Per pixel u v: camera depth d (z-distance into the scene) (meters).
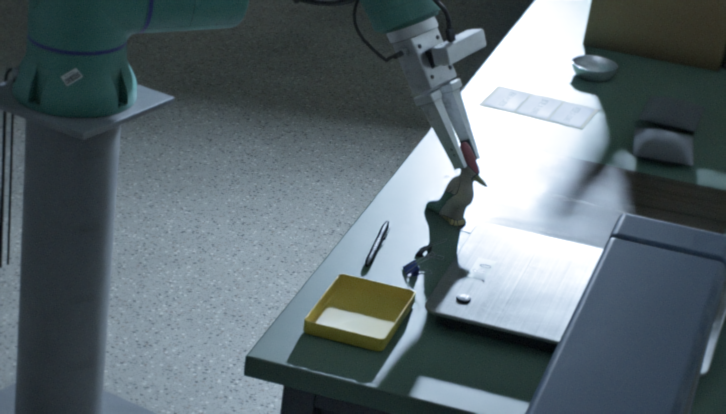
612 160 2.681
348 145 4.686
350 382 2.011
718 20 3.050
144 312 3.757
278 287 3.923
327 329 2.084
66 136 2.893
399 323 2.130
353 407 2.063
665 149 2.677
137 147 4.525
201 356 3.618
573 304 2.180
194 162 4.480
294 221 4.234
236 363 3.608
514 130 2.748
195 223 4.167
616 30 3.111
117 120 2.866
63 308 3.050
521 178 2.581
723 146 2.780
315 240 4.155
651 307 1.255
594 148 2.716
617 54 3.118
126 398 3.444
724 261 1.342
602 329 1.217
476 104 2.830
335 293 2.194
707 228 2.493
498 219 2.445
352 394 2.016
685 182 2.632
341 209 4.324
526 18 3.243
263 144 4.631
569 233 2.429
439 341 2.118
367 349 2.081
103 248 3.034
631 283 1.286
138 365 3.559
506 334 2.121
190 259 3.999
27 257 3.033
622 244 1.344
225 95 4.909
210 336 3.695
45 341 3.084
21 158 4.389
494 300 2.166
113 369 3.536
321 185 4.438
